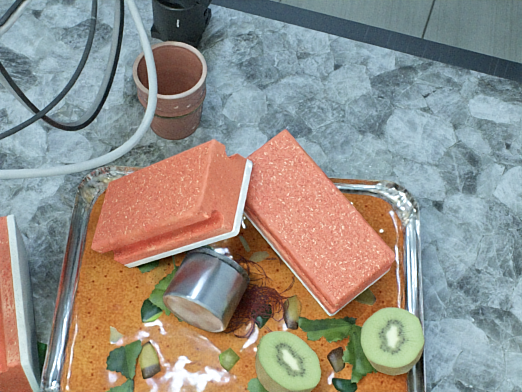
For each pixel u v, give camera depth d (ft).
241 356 2.890
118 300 2.978
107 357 2.869
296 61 3.680
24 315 2.865
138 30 2.465
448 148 3.486
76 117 3.520
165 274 3.022
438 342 3.092
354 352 2.896
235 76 3.636
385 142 3.494
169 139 3.463
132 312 2.958
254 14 3.812
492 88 3.634
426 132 3.521
